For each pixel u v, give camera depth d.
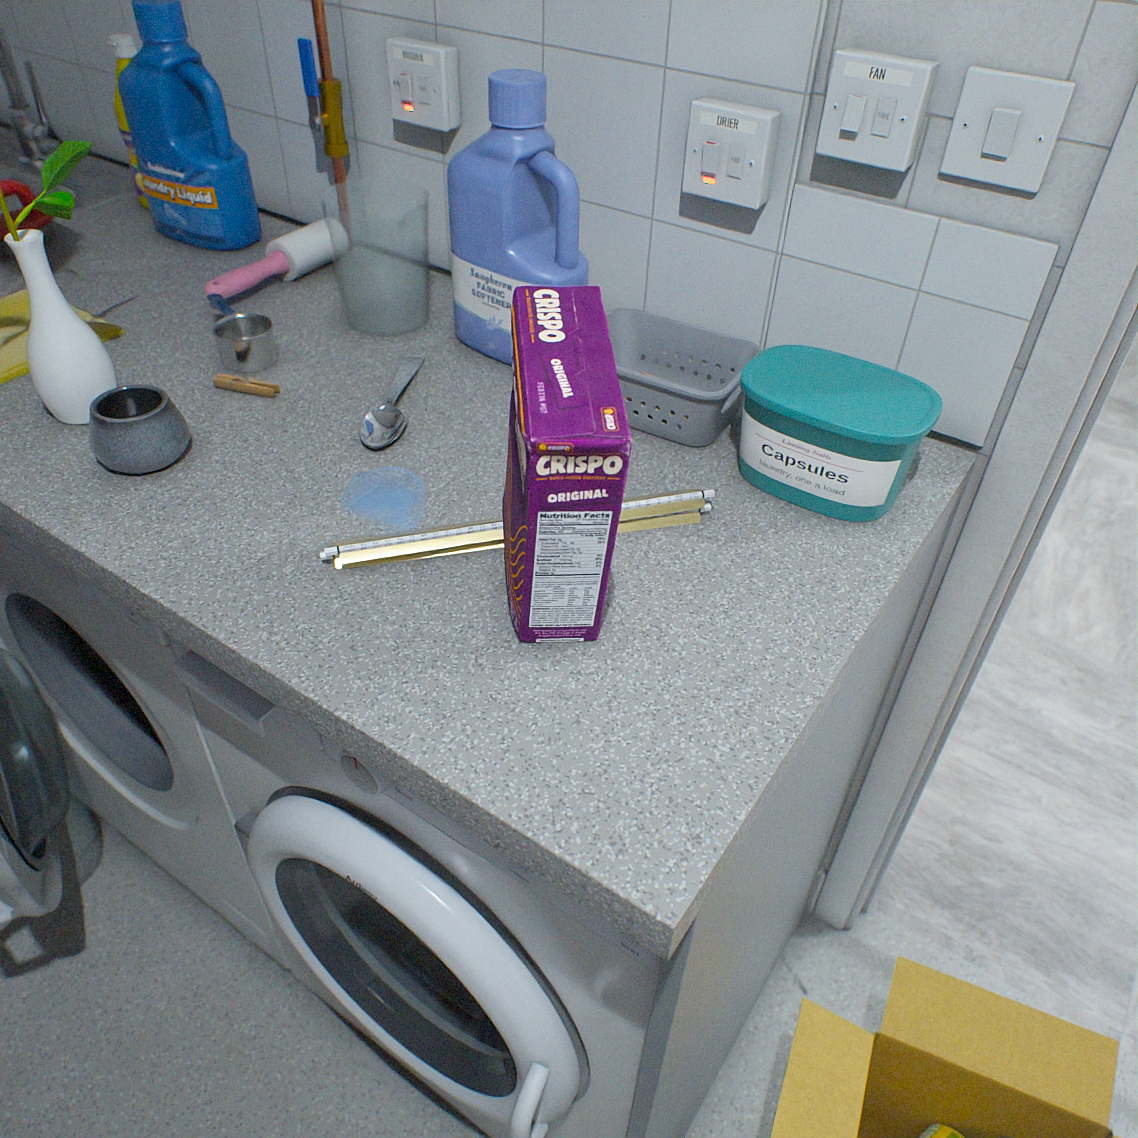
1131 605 2.129
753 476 0.868
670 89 0.922
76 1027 1.352
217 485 0.850
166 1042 1.340
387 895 0.829
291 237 1.171
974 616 1.040
